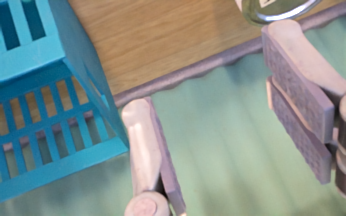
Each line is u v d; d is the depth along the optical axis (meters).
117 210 0.967
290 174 0.951
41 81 0.832
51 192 0.996
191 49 0.962
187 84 1.049
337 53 1.042
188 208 0.952
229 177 0.951
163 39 0.896
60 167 0.762
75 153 0.768
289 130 0.187
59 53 0.489
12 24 0.716
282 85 0.173
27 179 0.762
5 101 0.827
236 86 1.041
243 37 0.995
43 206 0.992
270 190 0.933
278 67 0.167
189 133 1.017
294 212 0.911
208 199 0.946
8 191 0.759
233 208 0.933
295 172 0.945
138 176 0.157
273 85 0.187
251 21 0.644
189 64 1.011
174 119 1.026
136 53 0.904
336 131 0.166
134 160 0.163
